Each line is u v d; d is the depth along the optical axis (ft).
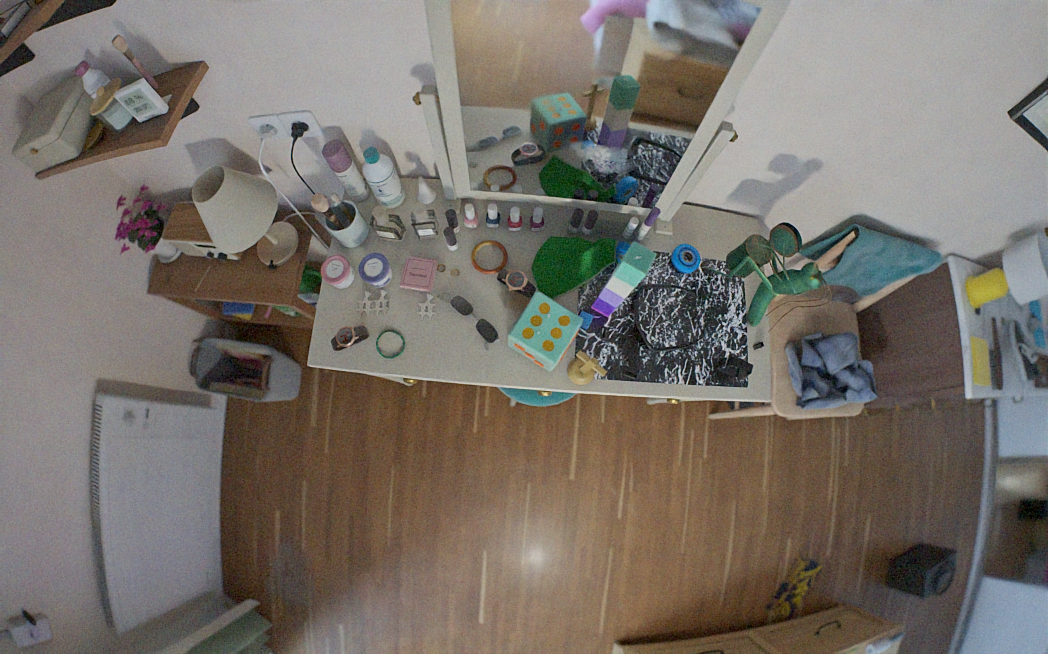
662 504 4.817
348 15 1.492
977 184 1.779
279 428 4.793
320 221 3.771
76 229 2.146
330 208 2.428
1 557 0.974
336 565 4.442
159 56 1.433
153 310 3.369
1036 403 3.937
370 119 2.302
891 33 1.104
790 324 3.829
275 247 3.219
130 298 2.995
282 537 4.464
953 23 0.849
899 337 3.600
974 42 0.860
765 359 2.747
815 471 4.960
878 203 2.452
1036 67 0.686
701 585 4.573
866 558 4.642
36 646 0.925
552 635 4.372
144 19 1.137
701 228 2.951
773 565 4.640
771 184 2.582
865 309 4.233
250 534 4.429
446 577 4.501
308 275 4.264
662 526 4.752
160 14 1.155
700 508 4.816
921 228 2.585
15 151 1.091
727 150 2.324
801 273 2.088
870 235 2.583
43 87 1.182
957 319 2.731
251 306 4.306
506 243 2.845
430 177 2.985
